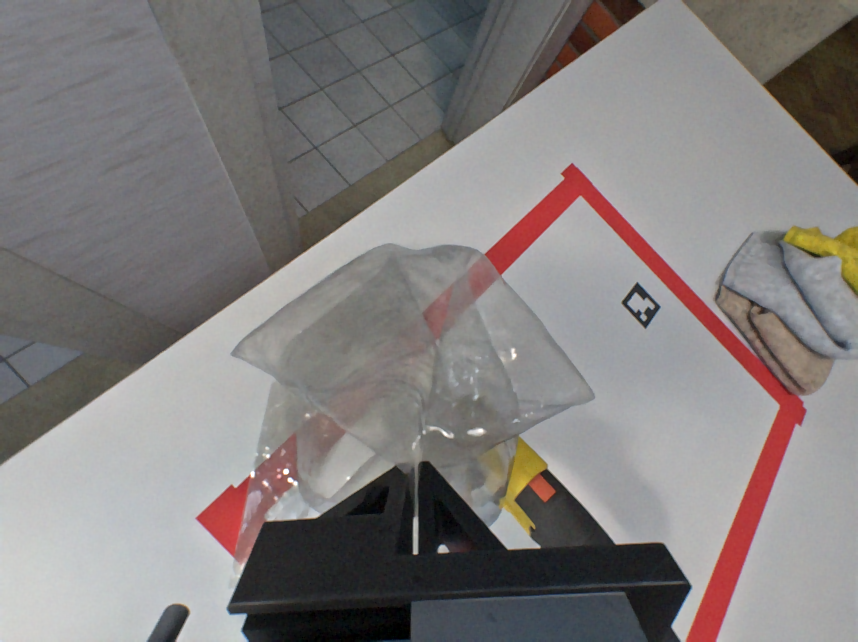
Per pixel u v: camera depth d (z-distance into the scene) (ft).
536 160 1.447
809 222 1.880
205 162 1.497
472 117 4.212
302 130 4.109
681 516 1.201
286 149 3.989
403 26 4.983
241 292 2.738
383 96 4.567
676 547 1.166
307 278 1.055
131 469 0.824
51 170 1.098
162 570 0.793
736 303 1.492
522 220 1.344
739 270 1.563
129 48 0.996
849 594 1.312
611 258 1.422
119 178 1.277
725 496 1.273
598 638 0.183
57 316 1.558
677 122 1.787
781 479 1.366
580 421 1.188
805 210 1.899
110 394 0.850
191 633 0.780
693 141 1.783
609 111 1.660
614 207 1.501
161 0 0.949
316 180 3.993
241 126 1.460
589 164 1.529
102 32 0.929
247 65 1.269
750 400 1.430
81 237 1.355
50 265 1.356
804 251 1.593
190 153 1.408
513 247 1.299
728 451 1.331
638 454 1.218
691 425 1.314
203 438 0.878
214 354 0.933
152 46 1.032
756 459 1.358
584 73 1.681
